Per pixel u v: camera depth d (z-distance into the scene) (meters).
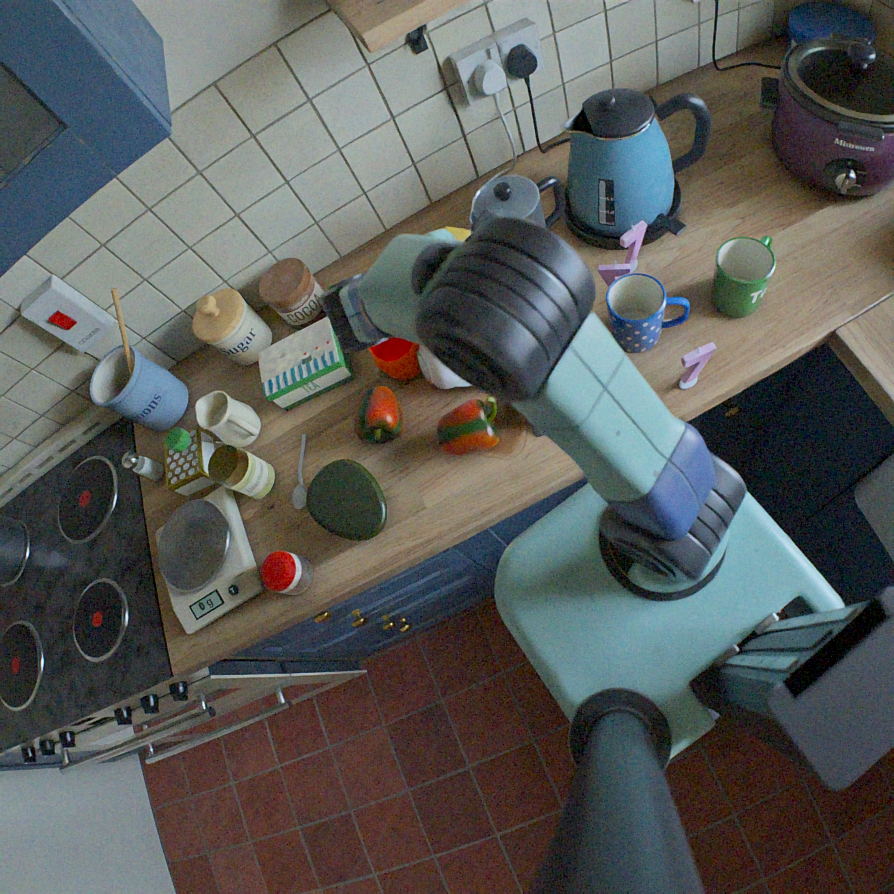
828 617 0.287
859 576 1.012
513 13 0.744
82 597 0.962
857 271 0.705
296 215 0.924
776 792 1.185
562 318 0.243
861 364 0.665
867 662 0.237
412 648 1.643
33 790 1.340
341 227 0.983
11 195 0.435
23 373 0.939
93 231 0.782
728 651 0.427
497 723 1.485
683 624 0.450
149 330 0.997
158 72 0.511
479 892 1.325
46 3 0.315
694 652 0.439
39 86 0.369
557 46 0.819
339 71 0.736
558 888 0.108
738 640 0.431
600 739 0.311
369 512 0.783
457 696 1.548
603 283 0.838
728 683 0.378
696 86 0.924
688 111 0.908
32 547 1.075
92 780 1.567
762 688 0.283
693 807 1.243
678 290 0.791
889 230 0.706
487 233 0.248
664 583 0.414
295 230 0.949
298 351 0.901
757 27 0.879
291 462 0.912
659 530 0.329
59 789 1.429
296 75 0.717
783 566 0.438
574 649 0.473
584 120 0.768
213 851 1.596
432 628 1.647
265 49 0.669
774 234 0.770
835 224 0.740
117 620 0.914
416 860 1.410
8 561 1.027
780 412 1.044
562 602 0.491
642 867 0.111
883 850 1.018
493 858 1.351
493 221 0.250
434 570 1.058
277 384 0.890
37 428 1.069
